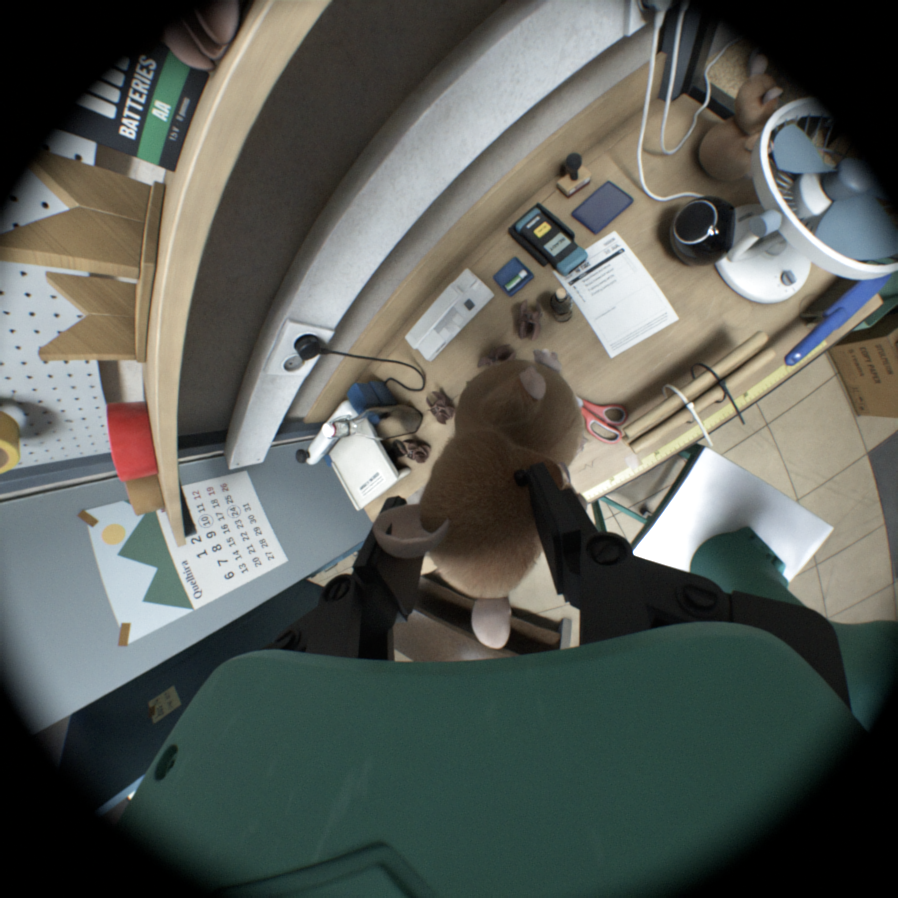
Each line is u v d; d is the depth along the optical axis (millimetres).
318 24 80
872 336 329
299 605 709
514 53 112
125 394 268
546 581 1412
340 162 220
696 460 367
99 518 291
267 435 500
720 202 187
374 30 100
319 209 264
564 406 148
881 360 319
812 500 650
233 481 578
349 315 494
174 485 215
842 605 541
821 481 620
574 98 227
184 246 76
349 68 127
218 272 249
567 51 113
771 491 296
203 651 474
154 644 274
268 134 150
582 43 105
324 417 751
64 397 169
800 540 268
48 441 176
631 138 269
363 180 195
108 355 130
